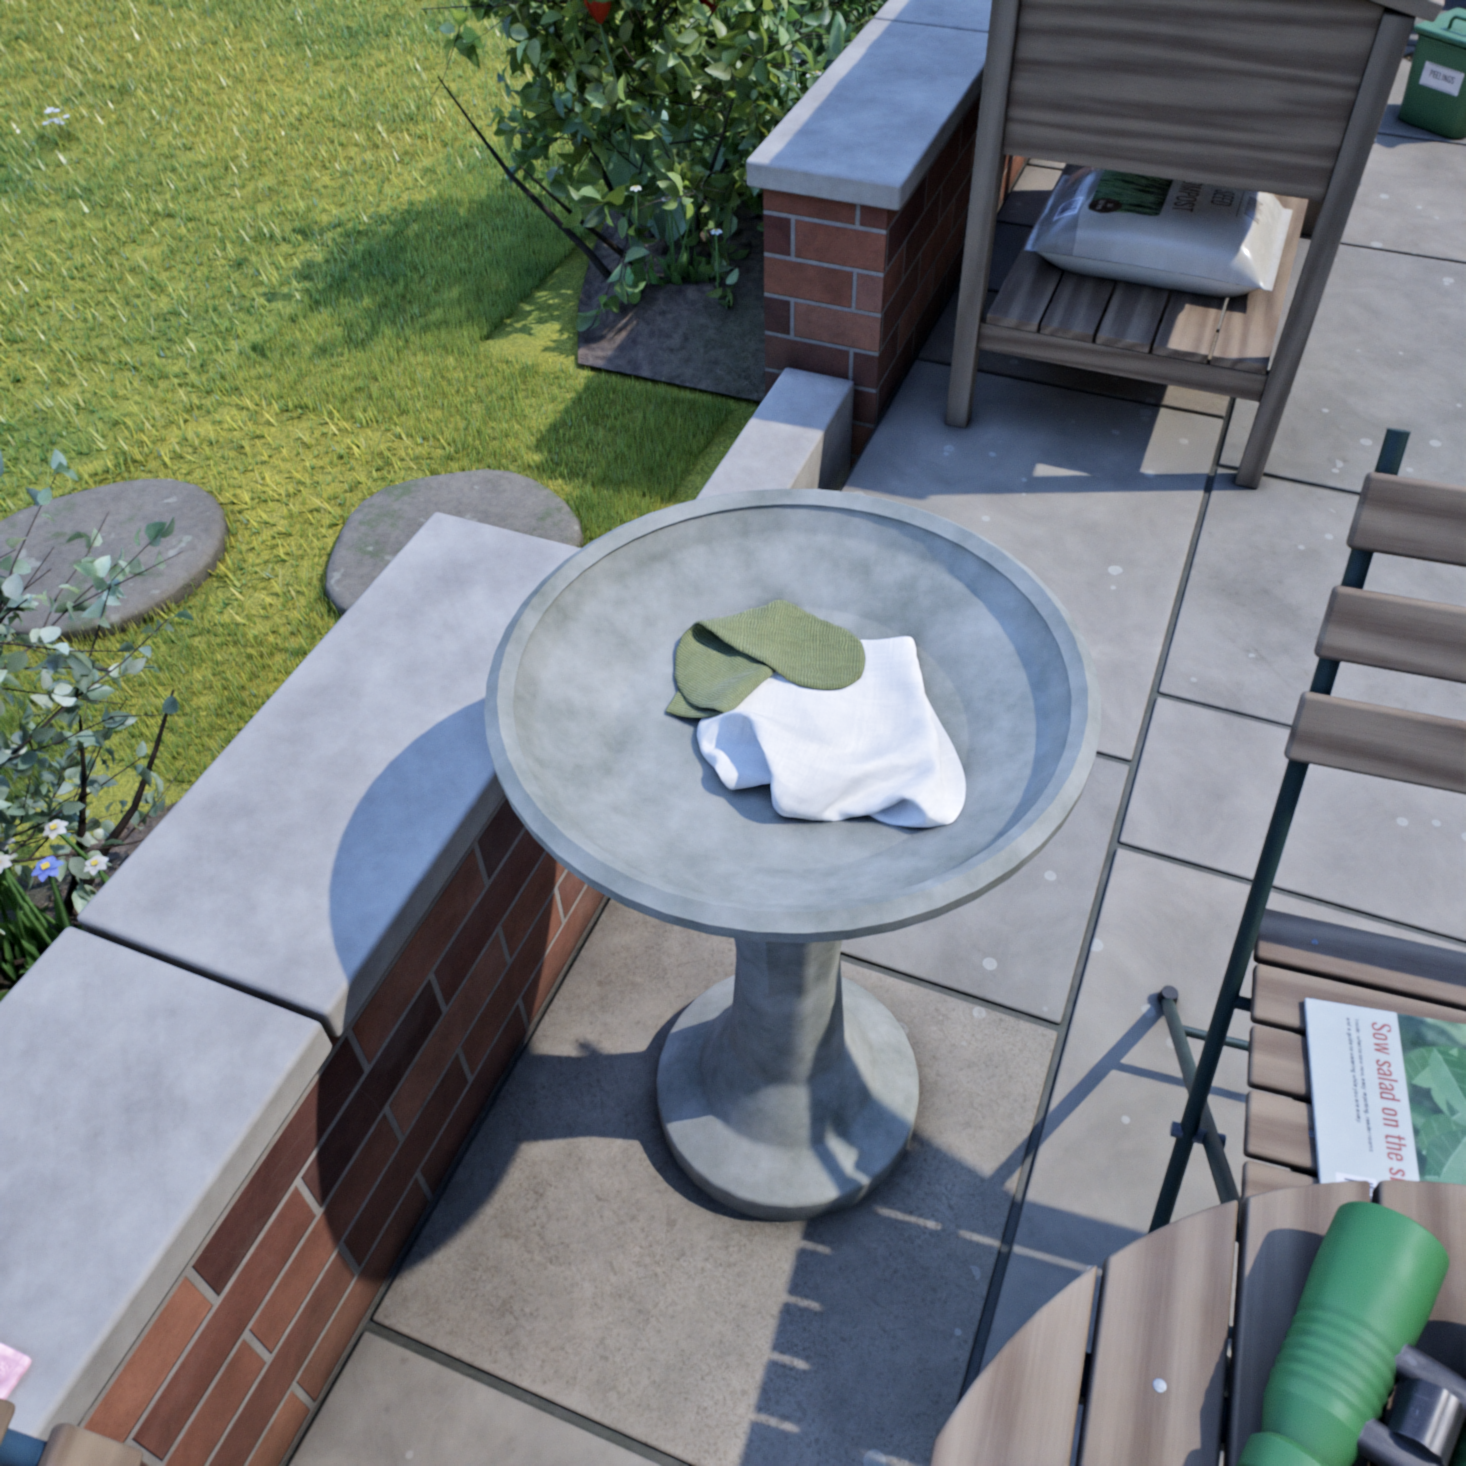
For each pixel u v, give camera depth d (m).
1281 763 1.836
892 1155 1.418
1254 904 1.057
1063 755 0.943
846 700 1.071
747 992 1.288
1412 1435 0.578
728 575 1.145
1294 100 1.822
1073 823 1.772
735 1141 1.406
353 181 3.285
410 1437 1.278
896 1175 1.446
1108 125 1.939
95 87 3.778
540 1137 1.485
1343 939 1.097
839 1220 1.414
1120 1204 1.418
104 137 3.526
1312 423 2.381
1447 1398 0.587
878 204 2.079
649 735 1.049
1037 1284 1.363
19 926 1.623
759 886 0.920
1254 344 2.144
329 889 1.153
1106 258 2.251
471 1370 1.324
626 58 2.868
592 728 1.036
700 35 2.530
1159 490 2.258
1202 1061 1.120
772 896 0.905
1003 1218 1.411
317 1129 1.156
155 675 2.134
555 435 2.555
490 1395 1.302
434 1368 1.320
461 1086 1.431
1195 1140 1.146
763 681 1.088
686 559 1.141
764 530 1.154
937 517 1.118
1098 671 1.966
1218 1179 1.050
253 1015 1.069
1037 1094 1.507
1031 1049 1.546
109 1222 0.956
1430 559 0.922
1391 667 0.954
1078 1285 0.671
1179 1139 1.152
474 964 1.377
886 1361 1.316
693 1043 1.490
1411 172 3.042
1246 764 1.836
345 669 1.340
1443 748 0.963
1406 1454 0.580
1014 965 1.624
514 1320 1.351
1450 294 2.672
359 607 1.403
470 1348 1.333
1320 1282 0.631
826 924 0.847
